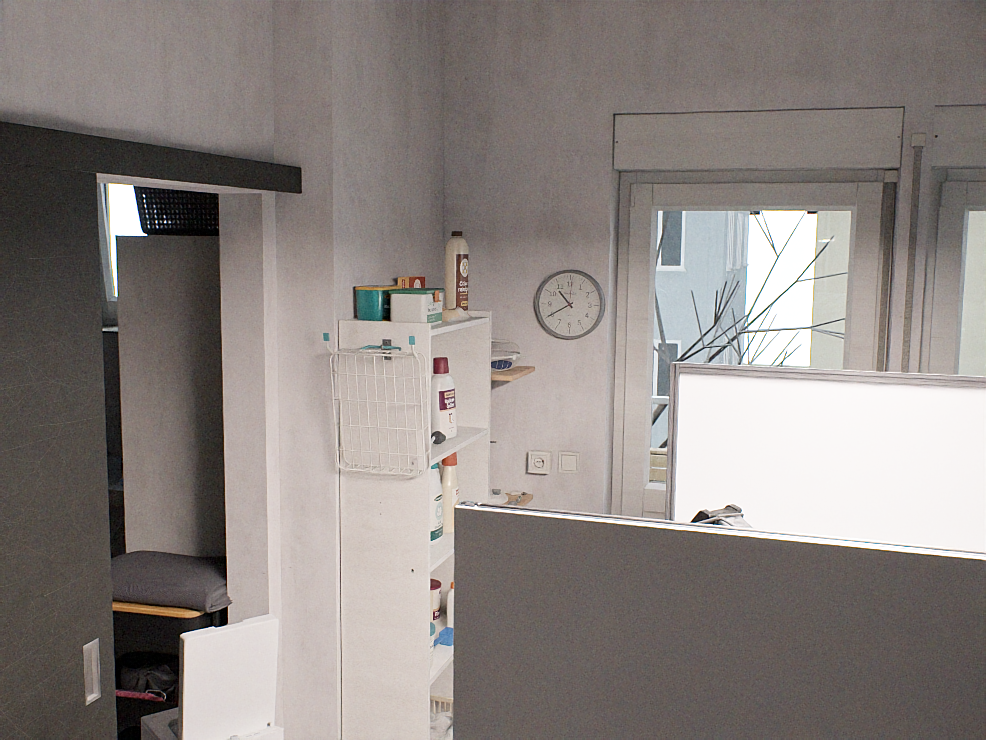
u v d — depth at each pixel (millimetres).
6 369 1924
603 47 3578
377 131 3210
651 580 962
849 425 2187
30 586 2012
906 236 3362
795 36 3390
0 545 1931
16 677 1987
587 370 3729
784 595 924
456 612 1031
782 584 924
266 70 2910
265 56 2901
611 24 3561
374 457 3016
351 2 2990
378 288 3032
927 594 885
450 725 3505
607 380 3733
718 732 958
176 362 3323
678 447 2310
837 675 917
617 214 3766
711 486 2296
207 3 2616
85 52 2192
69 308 2080
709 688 956
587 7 3578
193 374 3309
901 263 3376
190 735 2589
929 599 885
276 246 3007
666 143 3577
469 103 3743
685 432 2301
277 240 3004
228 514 3075
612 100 3590
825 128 3420
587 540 978
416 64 3492
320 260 2971
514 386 3818
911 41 3290
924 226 3343
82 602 2161
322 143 2927
